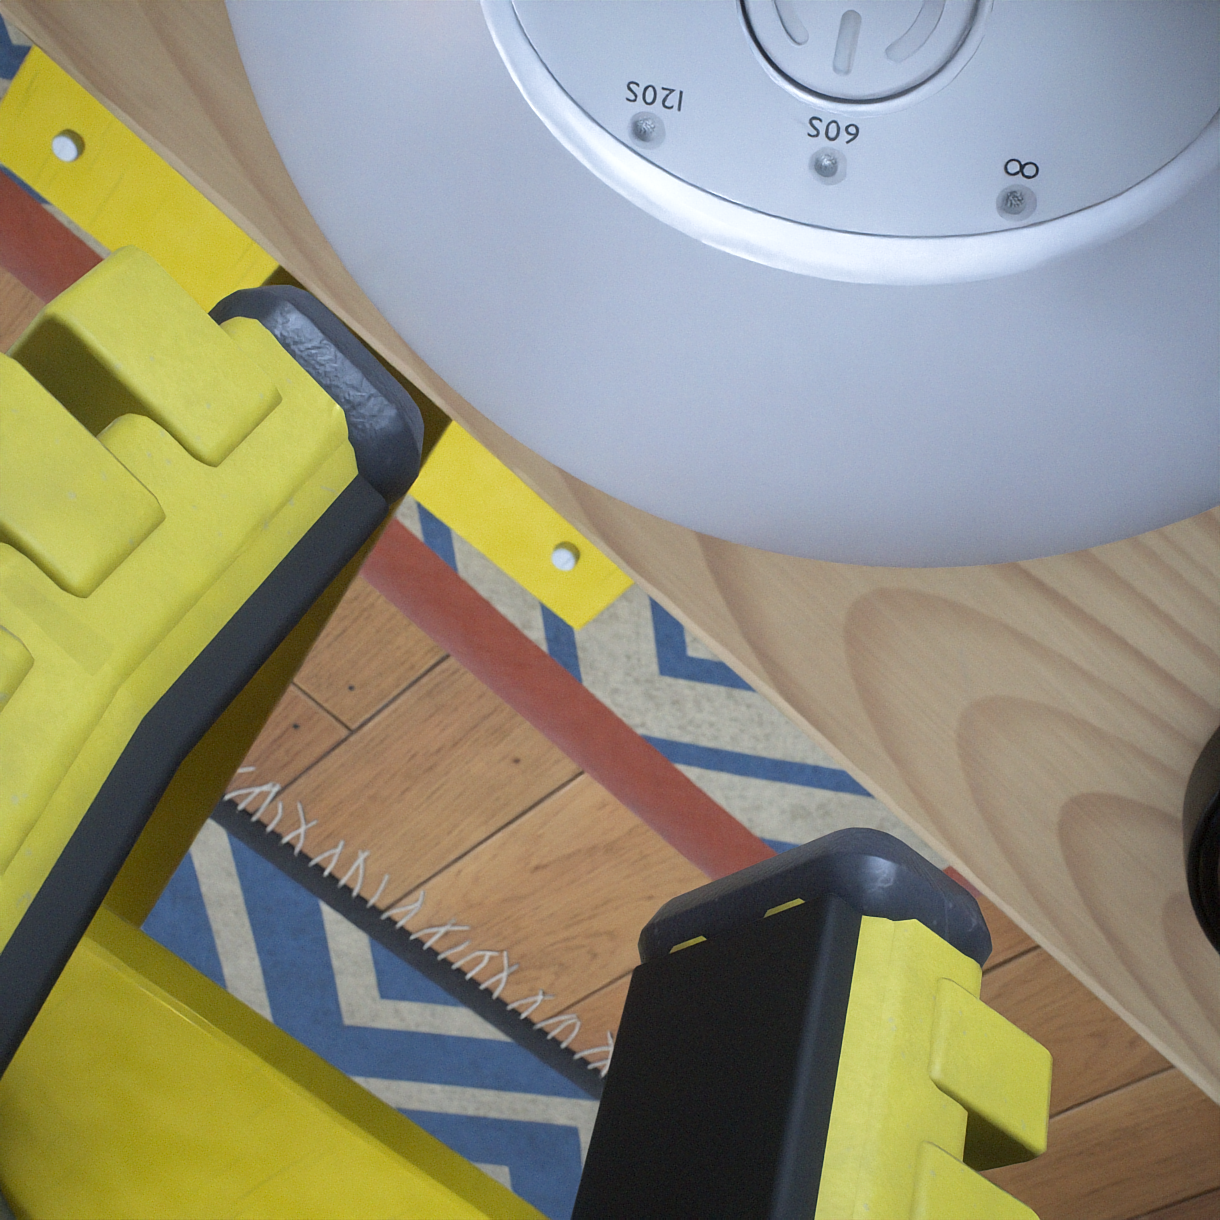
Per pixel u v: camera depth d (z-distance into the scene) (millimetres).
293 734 1415
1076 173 150
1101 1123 1457
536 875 1445
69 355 82
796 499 182
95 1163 428
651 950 116
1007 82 147
